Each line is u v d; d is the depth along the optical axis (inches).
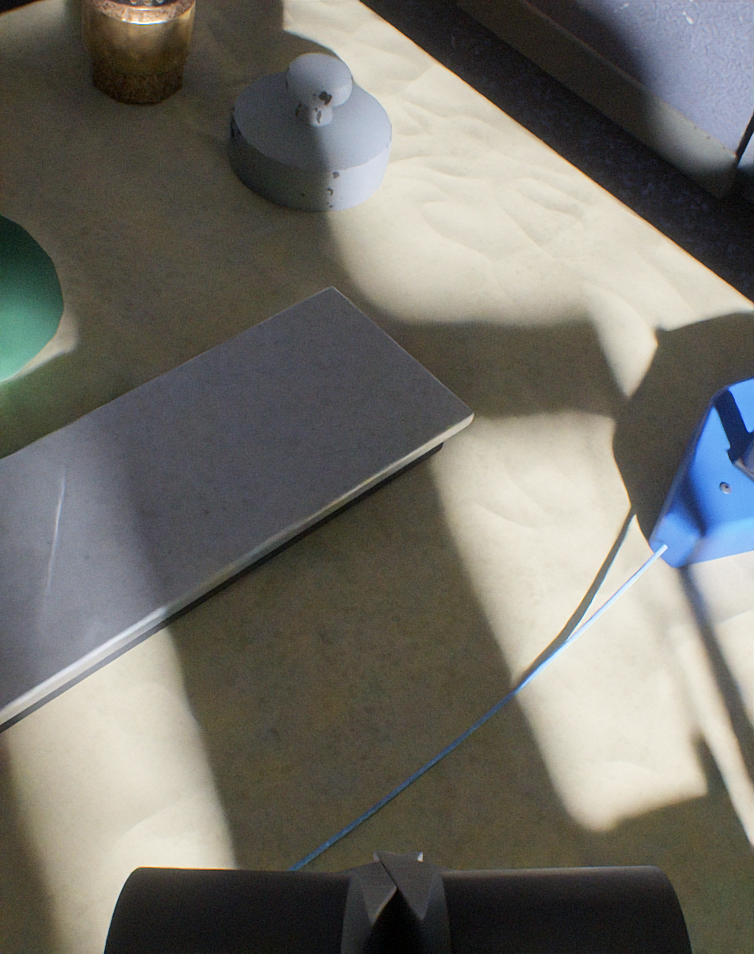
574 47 82.18
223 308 22.37
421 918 5.05
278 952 4.24
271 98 24.32
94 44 24.32
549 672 19.02
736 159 77.31
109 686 17.84
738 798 18.26
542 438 21.72
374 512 20.27
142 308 22.07
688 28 76.04
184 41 24.54
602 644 19.45
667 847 17.66
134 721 17.59
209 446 19.53
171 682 18.02
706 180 79.60
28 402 20.52
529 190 25.53
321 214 24.18
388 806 17.41
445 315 23.11
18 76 25.18
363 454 19.90
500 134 26.44
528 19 83.82
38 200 23.23
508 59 85.06
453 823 17.40
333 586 19.35
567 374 22.70
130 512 18.60
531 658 19.12
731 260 76.45
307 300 21.68
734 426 21.25
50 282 20.65
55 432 19.24
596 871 4.51
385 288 23.28
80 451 19.11
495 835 17.39
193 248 23.12
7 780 16.83
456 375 22.28
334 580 19.42
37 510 18.38
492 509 20.66
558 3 82.06
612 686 19.04
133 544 18.29
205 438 19.61
